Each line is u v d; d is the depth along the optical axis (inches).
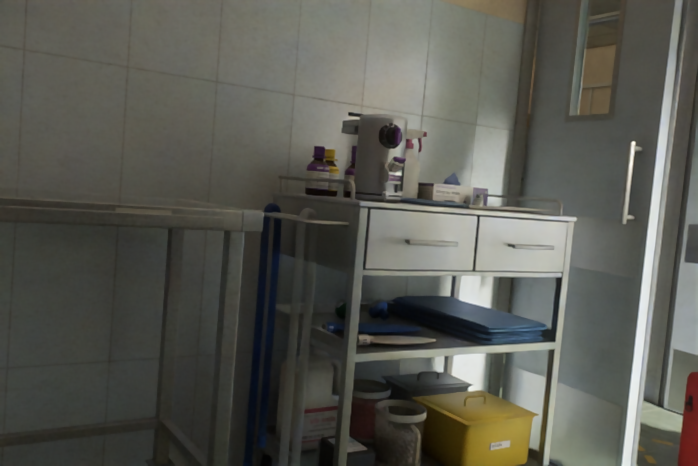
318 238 70.68
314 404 78.54
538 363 100.32
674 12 83.89
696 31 129.31
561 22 99.15
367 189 69.31
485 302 103.42
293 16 81.81
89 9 69.68
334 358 82.36
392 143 68.39
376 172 68.90
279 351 85.33
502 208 80.33
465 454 75.39
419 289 96.33
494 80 99.92
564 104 98.03
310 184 75.27
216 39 77.05
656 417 124.82
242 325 82.28
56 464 72.42
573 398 94.50
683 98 131.46
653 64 85.91
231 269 58.84
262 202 82.07
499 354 105.55
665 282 133.16
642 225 86.25
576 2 96.92
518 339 77.29
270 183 82.38
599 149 92.45
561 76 98.72
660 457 104.39
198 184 77.60
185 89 75.73
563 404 95.96
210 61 76.93
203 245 78.64
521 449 79.86
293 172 83.89
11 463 70.06
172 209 54.67
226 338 59.24
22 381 69.82
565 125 97.71
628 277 87.77
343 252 66.23
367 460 70.35
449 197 85.89
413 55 91.75
